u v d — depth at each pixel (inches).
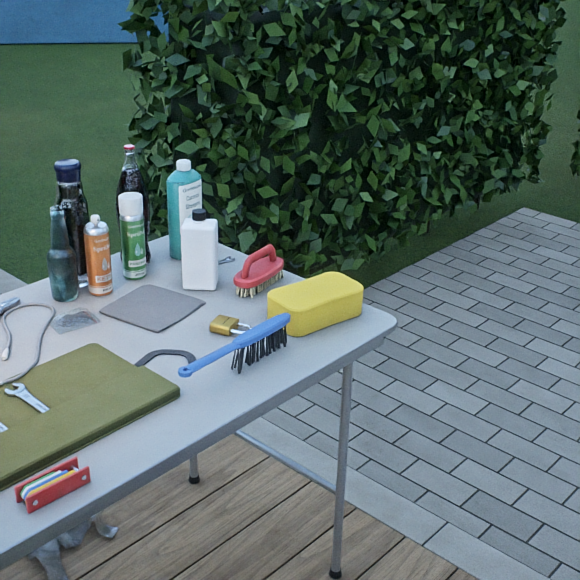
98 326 66.29
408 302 132.28
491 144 146.19
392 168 126.90
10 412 55.31
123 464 51.06
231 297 71.31
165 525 86.16
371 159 126.11
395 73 120.34
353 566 81.65
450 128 136.36
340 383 110.96
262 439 99.67
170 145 116.06
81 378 59.23
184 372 55.97
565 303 133.22
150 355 62.30
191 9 103.46
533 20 146.25
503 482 93.49
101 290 70.64
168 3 108.27
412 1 116.67
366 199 121.97
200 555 82.49
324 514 88.24
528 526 87.16
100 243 68.92
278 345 63.66
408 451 98.21
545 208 171.26
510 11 143.24
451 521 87.66
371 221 131.15
